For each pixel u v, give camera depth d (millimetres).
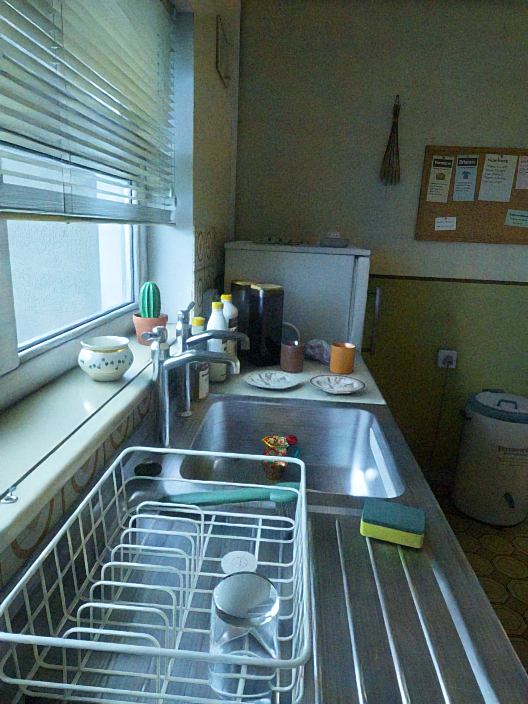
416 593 630
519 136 2217
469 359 2496
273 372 1502
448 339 2478
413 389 2559
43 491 555
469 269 2382
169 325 1489
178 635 524
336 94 2227
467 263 2376
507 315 2426
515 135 2217
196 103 1398
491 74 2162
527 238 2319
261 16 2168
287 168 2324
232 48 2002
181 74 1343
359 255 1915
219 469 1258
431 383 2543
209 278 1754
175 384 1289
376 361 2534
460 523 2319
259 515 745
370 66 2188
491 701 486
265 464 1196
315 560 688
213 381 1437
